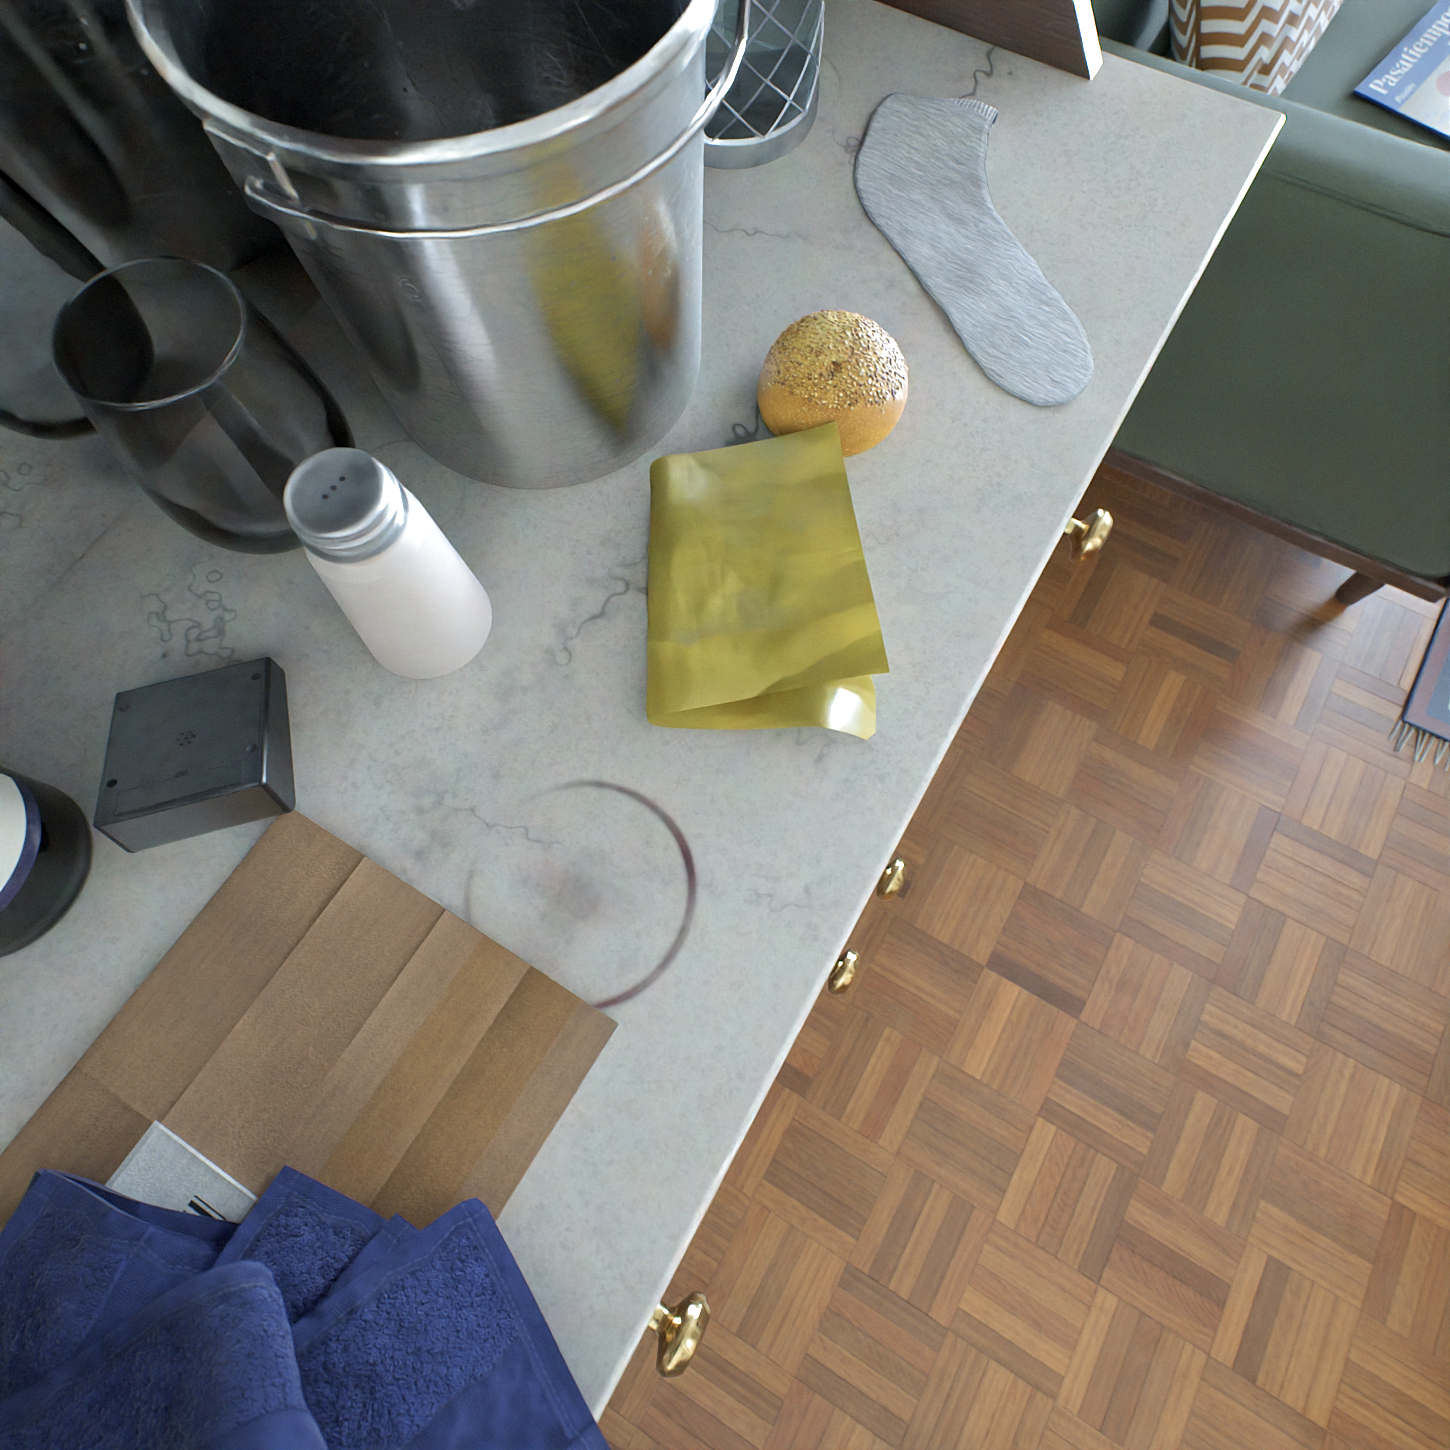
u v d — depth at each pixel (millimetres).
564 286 335
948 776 1313
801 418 435
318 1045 361
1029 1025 1198
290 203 286
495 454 422
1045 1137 1154
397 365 379
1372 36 1184
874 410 433
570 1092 354
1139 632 1385
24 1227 326
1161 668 1364
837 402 429
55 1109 355
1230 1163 1142
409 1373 302
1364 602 1396
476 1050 359
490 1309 318
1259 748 1321
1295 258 954
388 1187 344
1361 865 1263
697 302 420
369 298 341
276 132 272
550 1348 315
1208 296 1035
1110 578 1416
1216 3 958
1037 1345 1081
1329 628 1382
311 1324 305
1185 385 1141
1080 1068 1180
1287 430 1124
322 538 321
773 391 440
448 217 297
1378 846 1272
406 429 452
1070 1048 1188
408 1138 349
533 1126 350
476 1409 302
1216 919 1241
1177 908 1246
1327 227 921
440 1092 355
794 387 433
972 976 1220
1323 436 1108
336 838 389
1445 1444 1049
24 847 351
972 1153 1149
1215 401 1139
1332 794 1297
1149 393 1175
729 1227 1125
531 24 407
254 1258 321
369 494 323
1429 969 1217
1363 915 1241
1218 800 1296
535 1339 316
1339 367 1030
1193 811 1291
